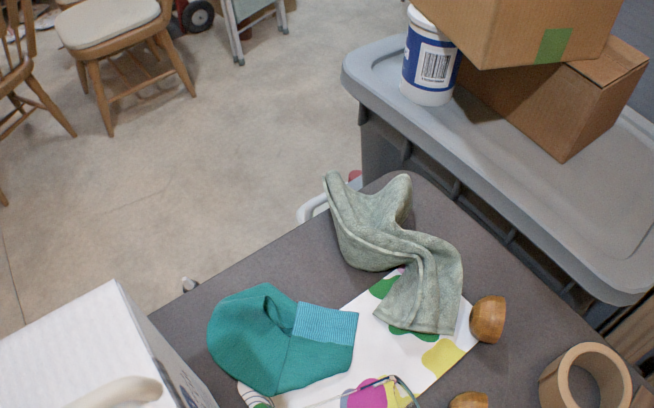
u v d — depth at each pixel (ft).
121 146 5.514
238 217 4.763
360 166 5.259
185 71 5.767
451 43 1.815
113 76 6.621
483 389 1.410
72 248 4.466
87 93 6.321
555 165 1.874
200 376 1.450
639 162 1.907
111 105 6.106
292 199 4.927
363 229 1.593
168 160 5.331
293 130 5.672
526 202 1.678
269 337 1.543
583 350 1.325
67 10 5.117
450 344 1.514
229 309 1.552
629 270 1.456
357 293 1.671
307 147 5.466
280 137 5.585
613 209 1.704
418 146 2.052
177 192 4.992
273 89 6.258
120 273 4.283
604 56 1.665
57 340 0.683
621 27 2.011
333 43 7.127
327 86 6.305
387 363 1.475
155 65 6.775
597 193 1.765
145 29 4.846
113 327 0.706
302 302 1.594
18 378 0.631
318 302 1.646
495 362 1.473
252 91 6.231
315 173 5.182
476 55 1.507
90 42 4.552
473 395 1.253
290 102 6.055
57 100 6.266
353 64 2.290
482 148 1.934
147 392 0.596
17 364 0.647
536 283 1.682
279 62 6.732
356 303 1.629
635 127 2.085
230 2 5.858
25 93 6.461
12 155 5.460
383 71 2.318
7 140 5.679
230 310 1.551
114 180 5.120
